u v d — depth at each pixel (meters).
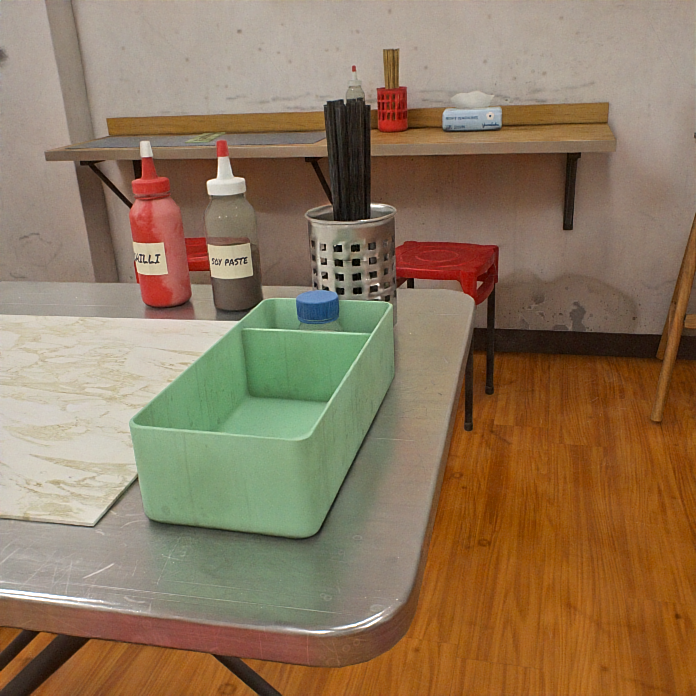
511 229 2.546
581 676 1.333
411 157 2.537
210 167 2.720
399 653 1.404
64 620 0.456
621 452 2.026
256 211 2.740
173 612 0.439
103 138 2.662
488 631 1.444
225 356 0.638
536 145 2.044
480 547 1.682
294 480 0.475
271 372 0.677
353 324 0.714
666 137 2.330
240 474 0.483
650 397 2.317
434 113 2.450
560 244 2.526
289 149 2.211
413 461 0.580
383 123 2.386
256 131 2.614
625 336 2.581
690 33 2.213
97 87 2.710
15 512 0.536
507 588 1.553
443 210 2.577
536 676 1.338
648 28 2.233
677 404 2.265
